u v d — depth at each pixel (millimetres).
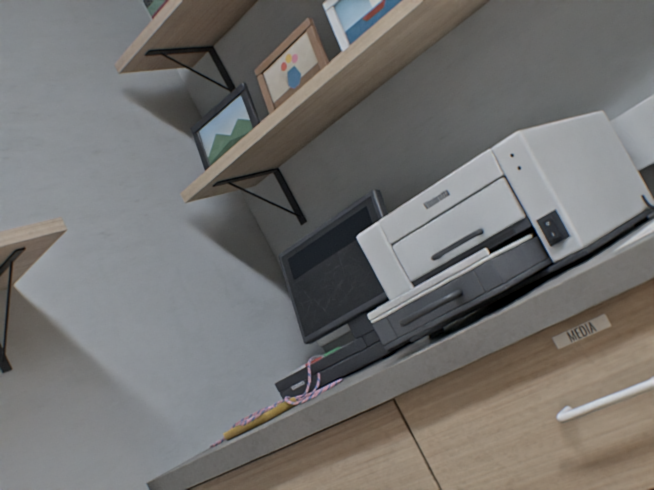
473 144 1643
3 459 1403
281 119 1623
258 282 1978
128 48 1843
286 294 2023
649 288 906
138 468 1567
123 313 1691
